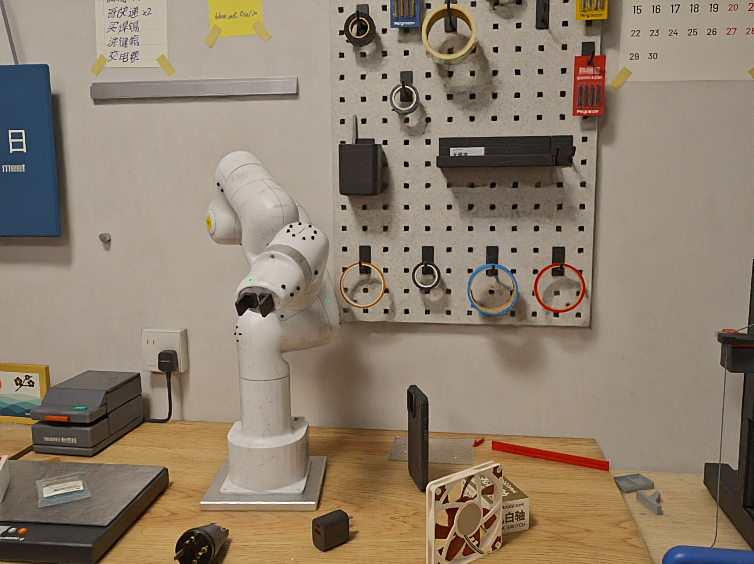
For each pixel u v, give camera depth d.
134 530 0.961
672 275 1.241
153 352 1.376
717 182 1.207
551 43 1.194
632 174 1.226
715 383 1.257
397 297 1.299
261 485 1.035
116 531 0.926
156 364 1.379
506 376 1.312
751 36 1.165
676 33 1.181
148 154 1.352
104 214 1.383
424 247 1.274
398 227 1.280
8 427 1.371
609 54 1.202
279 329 1.035
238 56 1.298
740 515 1.033
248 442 1.046
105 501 0.972
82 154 1.372
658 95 1.201
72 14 1.333
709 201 1.214
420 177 1.260
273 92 1.287
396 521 0.980
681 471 1.290
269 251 0.871
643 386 1.277
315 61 1.278
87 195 1.383
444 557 0.844
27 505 0.962
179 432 1.338
